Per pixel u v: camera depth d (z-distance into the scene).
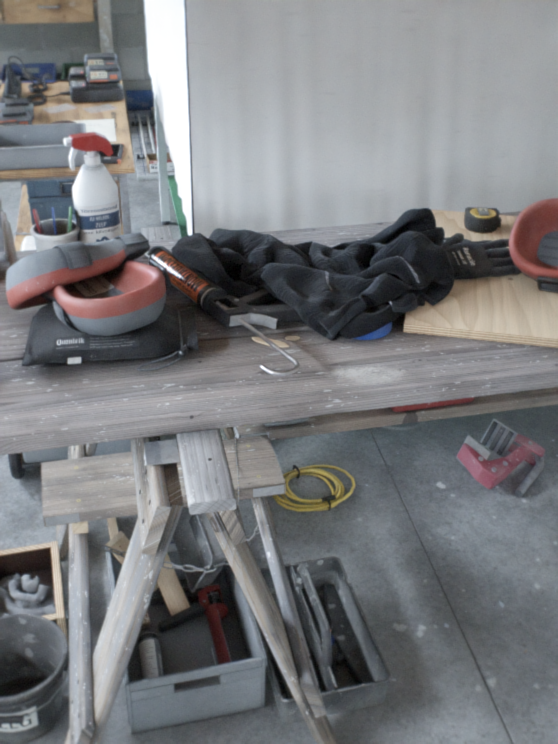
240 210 2.424
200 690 1.984
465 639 2.260
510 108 2.412
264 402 1.512
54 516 1.996
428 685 2.137
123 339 1.571
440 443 2.939
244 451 2.197
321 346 1.668
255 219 2.445
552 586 2.413
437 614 2.323
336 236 2.085
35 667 2.107
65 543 2.433
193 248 1.806
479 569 2.462
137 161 5.048
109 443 2.692
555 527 2.609
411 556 2.499
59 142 2.878
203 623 2.267
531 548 2.534
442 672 2.170
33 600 2.264
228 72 2.228
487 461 2.734
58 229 1.961
